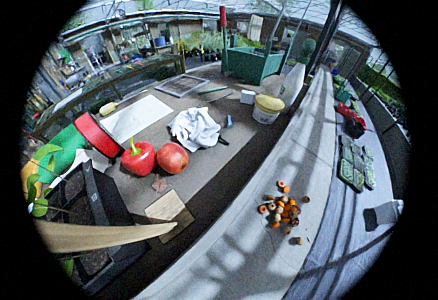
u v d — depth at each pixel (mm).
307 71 954
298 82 288
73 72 2195
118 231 55
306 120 1757
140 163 203
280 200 954
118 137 324
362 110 2459
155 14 5463
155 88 519
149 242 169
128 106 436
